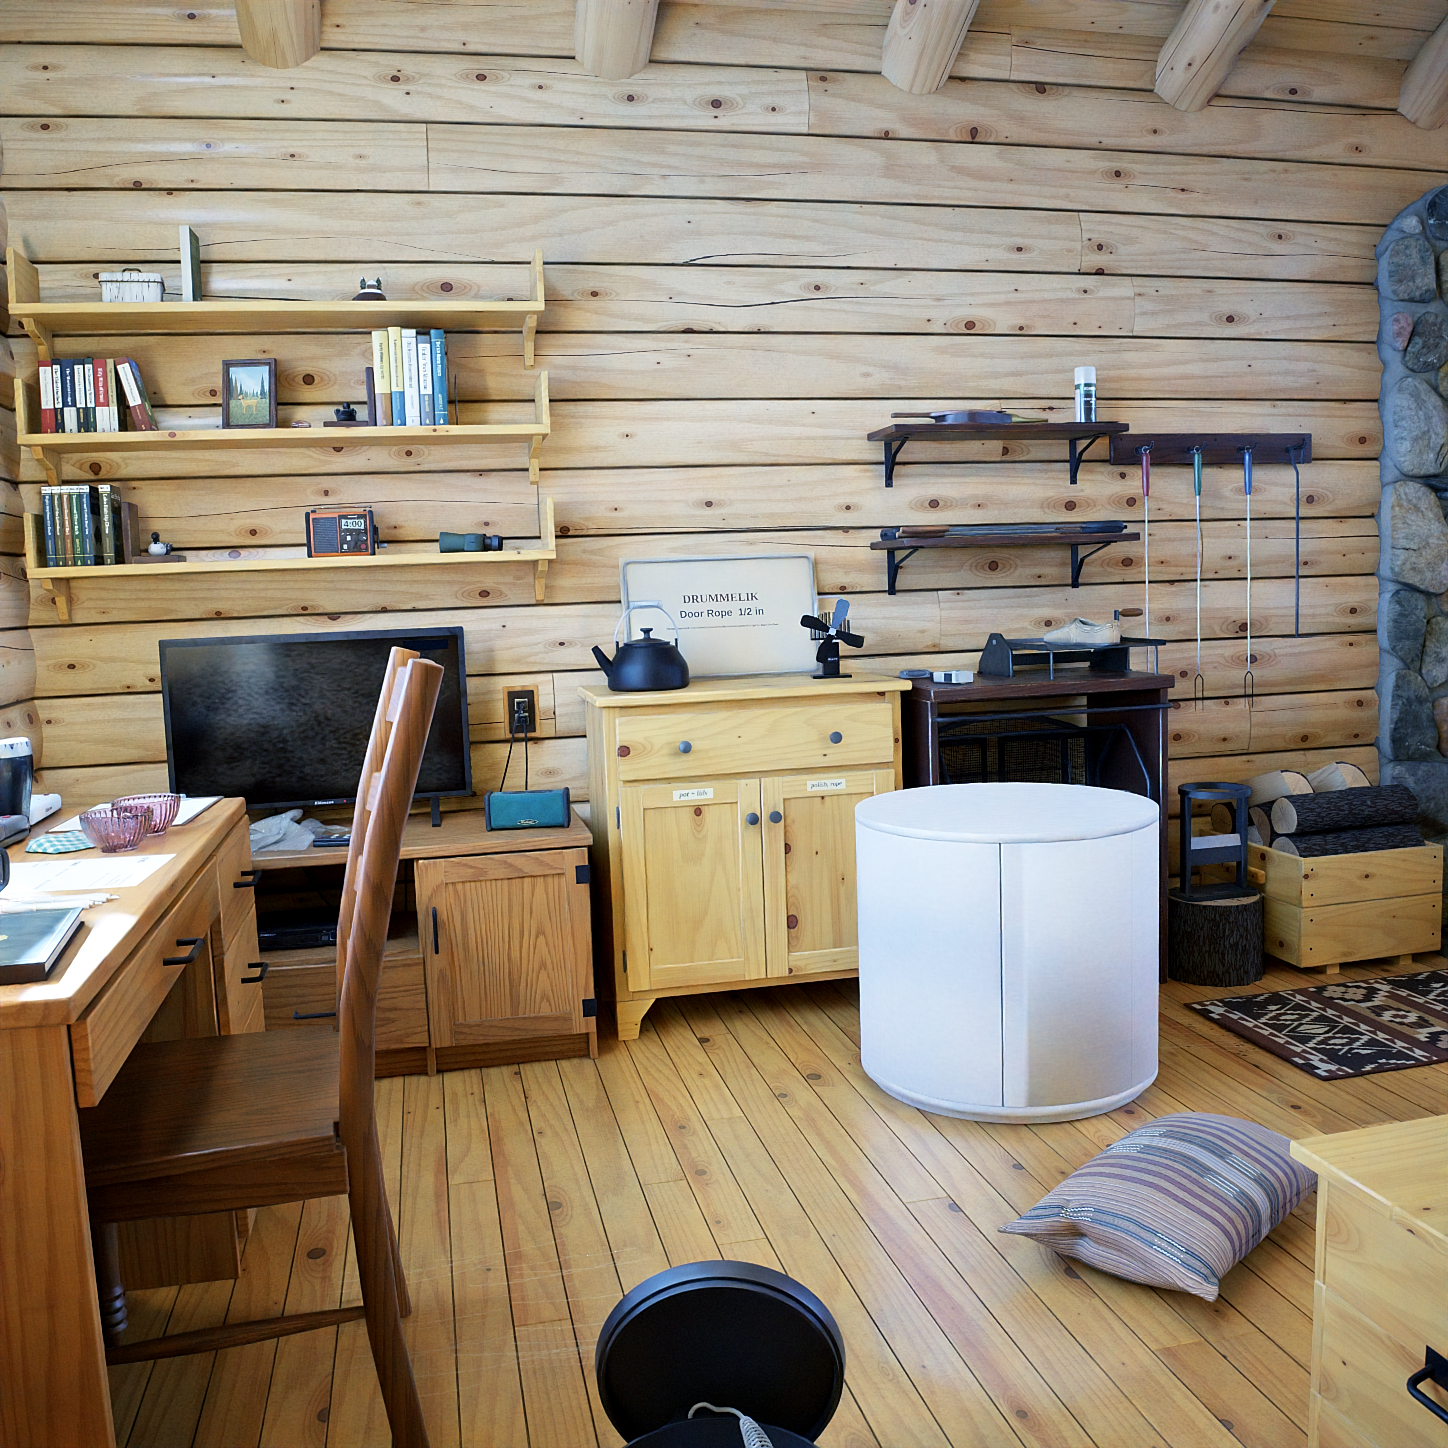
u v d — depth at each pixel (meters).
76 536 3.085
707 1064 3.107
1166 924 3.552
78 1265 1.292
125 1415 1.795
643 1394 1.619
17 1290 1.280
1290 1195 2.163
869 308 3.659
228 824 2.293
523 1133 2.741
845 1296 2.064
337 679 3.261
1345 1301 1.423
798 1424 1.631
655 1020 3.437
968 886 2.649
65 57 3.160
